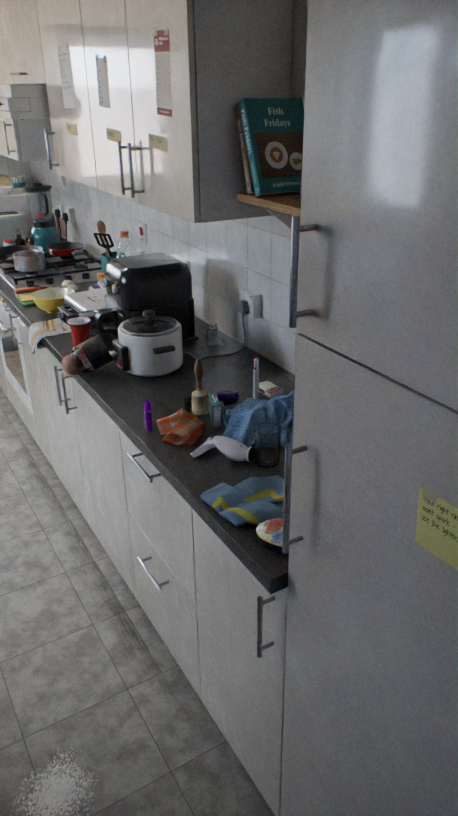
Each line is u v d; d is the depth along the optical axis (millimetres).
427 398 813
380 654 1034
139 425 1789
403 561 926
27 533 2792
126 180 2150
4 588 2482
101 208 3337
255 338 2288
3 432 3612
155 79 1803
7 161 4254
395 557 940
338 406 974
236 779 1801
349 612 1084
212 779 1800
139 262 2253
